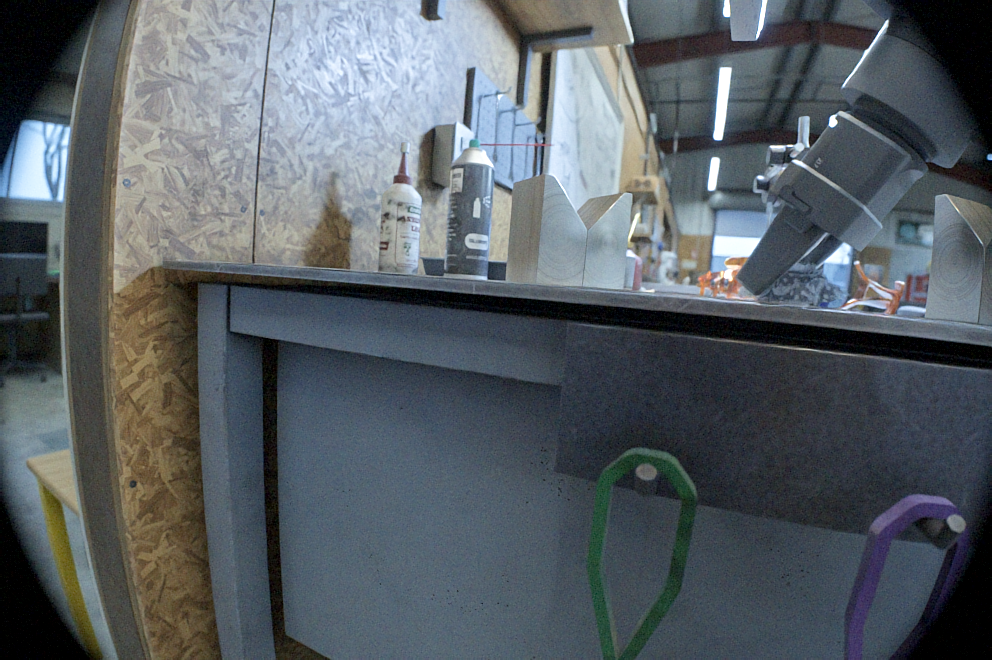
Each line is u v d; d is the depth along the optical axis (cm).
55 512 74.9
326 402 47.1
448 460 41.6
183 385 48.9
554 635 38.6
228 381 45.8
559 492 37.4
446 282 31.1
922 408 20.7
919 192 874.4
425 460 42.6
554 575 38.2
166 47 41.2
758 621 31.7
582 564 37.1
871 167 23.8
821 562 29.7
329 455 47.5
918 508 18.6
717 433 25.0
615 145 231.2
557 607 38.3
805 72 711.0
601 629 25.1
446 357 35.0
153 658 46.1
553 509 37.8
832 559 29.4
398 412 43.4
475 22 97.5
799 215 27.1
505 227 126.5
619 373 26.9
